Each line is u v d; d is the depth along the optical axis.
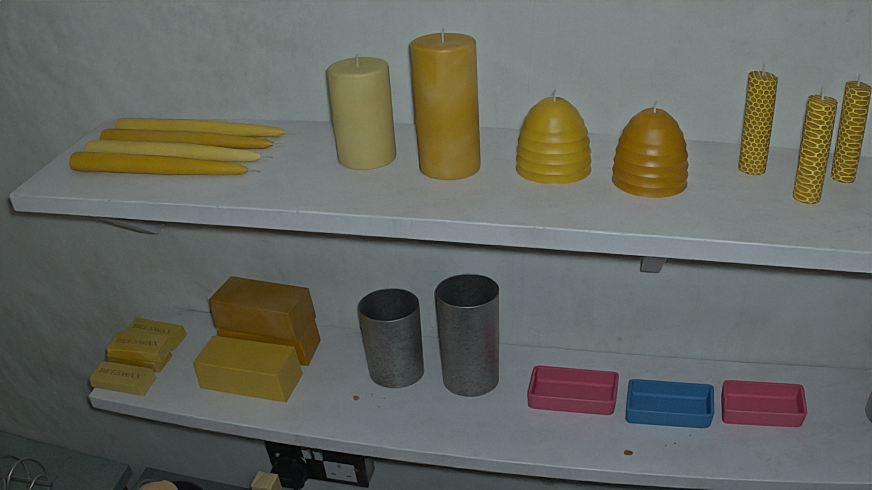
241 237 0.980
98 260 1.063
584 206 0.669
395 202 0.691
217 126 0.829
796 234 0.615
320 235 0.951
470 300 0.899
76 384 1.247
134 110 0.906
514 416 0.870
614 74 0.761
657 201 0.671
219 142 0.802
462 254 0.922
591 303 0.922
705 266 0.860
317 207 0.690
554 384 0.906
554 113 0.684
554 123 0.684
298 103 0.855
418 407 0.891
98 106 0.914
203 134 0.807
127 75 0.880
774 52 0.707
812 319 0.866
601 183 0.703
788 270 0.838
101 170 0.778
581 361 0.943
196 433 1.238
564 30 0.747
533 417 0.867
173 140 0.811
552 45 0.758
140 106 0.901
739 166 0.715
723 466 0.779
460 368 0.878
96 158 0.773
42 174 0.793
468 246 0.914
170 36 0.839
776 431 0.814
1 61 0.906
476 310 0.830
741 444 0.803
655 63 0.744
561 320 0.946
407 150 0.780
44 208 0.755
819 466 0.761
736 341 0.908
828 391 0.859
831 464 0.761
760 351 0.908
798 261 0.606
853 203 0.655
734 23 0.702
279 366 0.895
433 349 0.978
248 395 0.914
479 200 0.686
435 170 0.718
